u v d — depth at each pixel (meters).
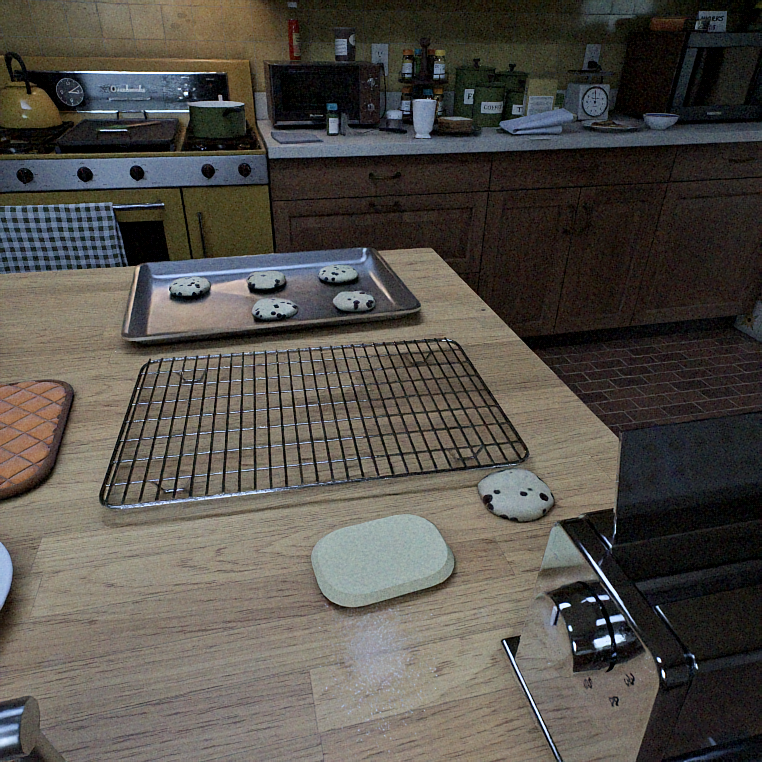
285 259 0.937
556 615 0.252
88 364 0.668
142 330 0.733
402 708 0.336
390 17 2.339
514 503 0.466
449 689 0.346
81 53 2.169
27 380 0.637
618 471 0.254
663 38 2.358
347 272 0.891
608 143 2.156
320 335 0.739
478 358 0.693
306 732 0.324
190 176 1.889
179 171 1.874
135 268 0.871
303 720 0.330
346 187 2.046
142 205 1.843
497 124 2.325
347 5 2.285
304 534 0.449
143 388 0.598
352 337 0.736
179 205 1.924
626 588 0.244
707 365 2.565
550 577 0.293
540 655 0.315
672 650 0.221
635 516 0.263
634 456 0.253
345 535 0.432
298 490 0.491
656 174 2.302
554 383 0.646
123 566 0.421
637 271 2.515
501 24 2.447
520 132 2.128
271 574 0.416
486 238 2.270
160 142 1.841
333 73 2.077
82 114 2.204
